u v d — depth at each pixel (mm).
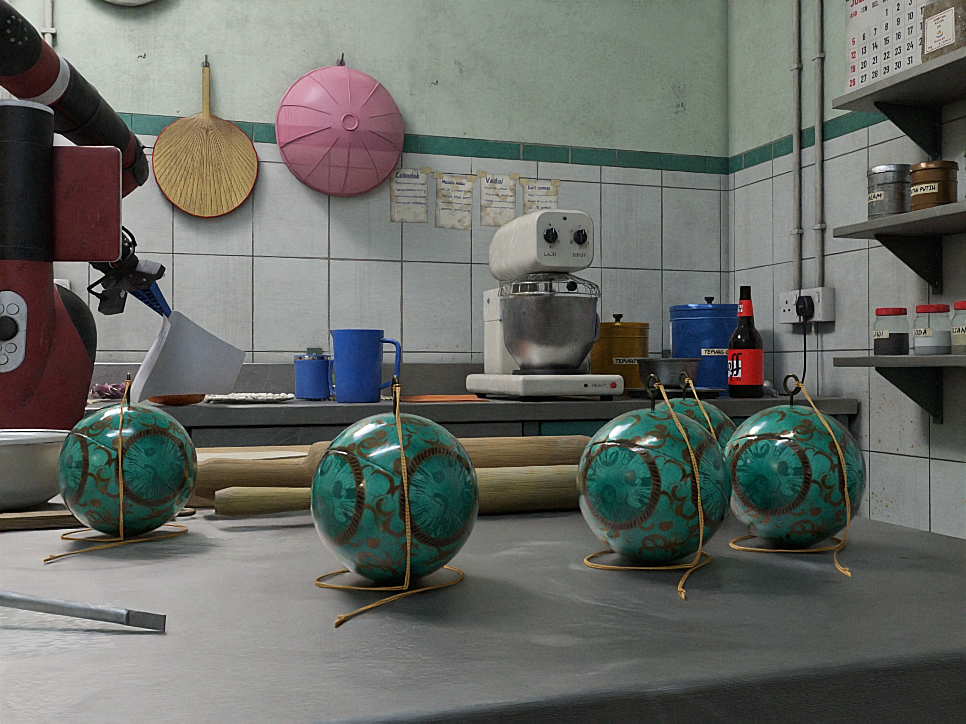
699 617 377
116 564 480
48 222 1350
